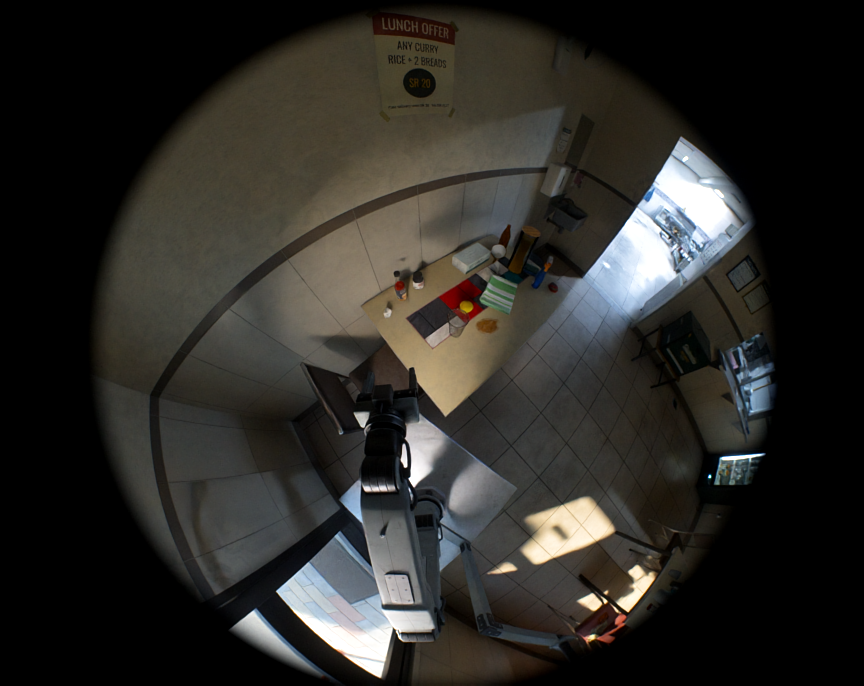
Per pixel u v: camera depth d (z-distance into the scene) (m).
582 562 0.784
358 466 1.284
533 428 1.384
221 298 0.406
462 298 0.977
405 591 0.130
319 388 0.705
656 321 1.374
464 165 0.641
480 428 1.405
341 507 1.074
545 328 1.755
